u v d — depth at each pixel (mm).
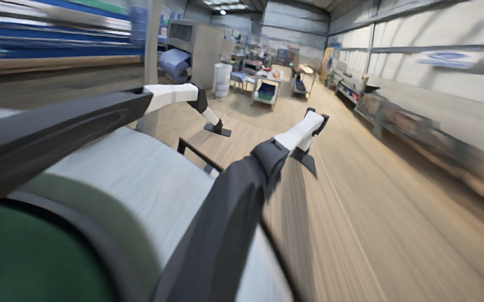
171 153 304
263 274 218
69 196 292
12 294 249
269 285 216
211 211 110
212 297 93
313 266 258
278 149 172
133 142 332
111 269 244
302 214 285
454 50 1563
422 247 791
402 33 1955
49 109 136
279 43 8867
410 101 1691
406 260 725
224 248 99
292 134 220
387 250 712
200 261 101
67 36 1912
